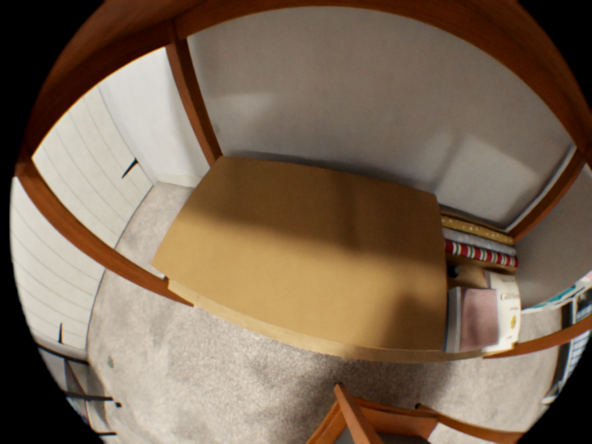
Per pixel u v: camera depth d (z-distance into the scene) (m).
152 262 0.318
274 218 0.379
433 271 0.306
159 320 0.485
